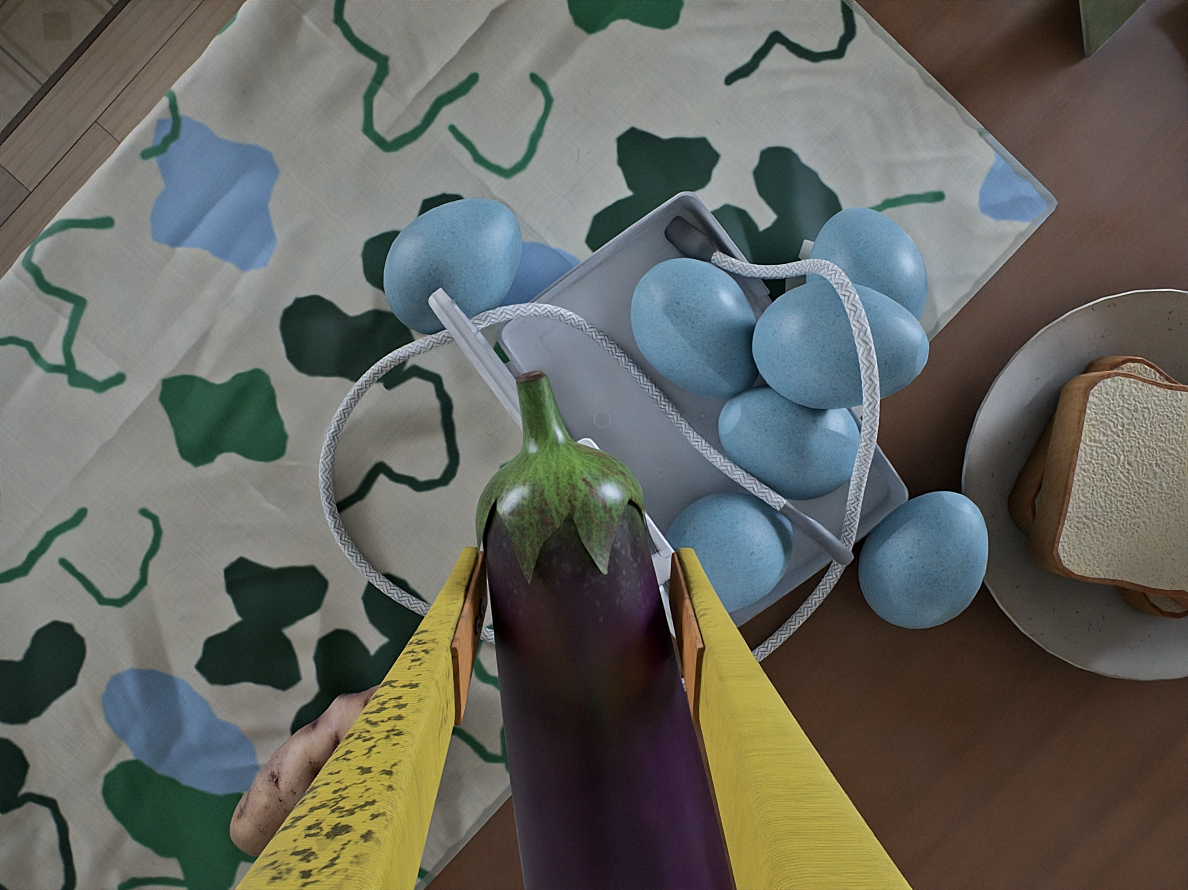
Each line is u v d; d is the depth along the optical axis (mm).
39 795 426
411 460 424
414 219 379
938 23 422
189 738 427
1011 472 420
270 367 420
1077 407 385
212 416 421
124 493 421
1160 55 425
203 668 426
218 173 416
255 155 416
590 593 134
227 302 418
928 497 387
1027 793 440
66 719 425
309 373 421
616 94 419
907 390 429
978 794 439
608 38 418
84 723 425
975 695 437
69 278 415
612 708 134
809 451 367
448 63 416
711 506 376
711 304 364
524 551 133
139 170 412
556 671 134
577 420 422
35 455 419
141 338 418
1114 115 426
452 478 425
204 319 418
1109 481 385
